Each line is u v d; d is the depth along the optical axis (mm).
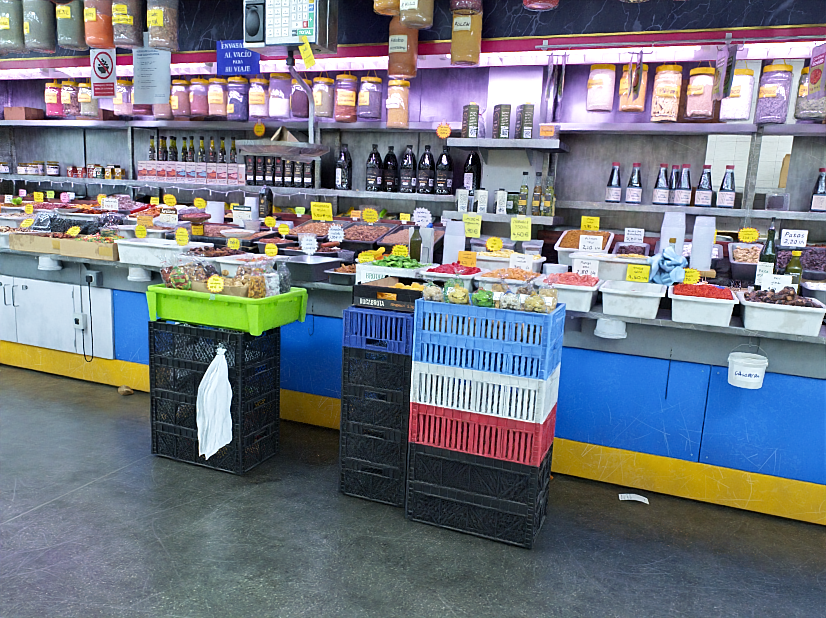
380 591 2084
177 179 4738
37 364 4230
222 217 4325
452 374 2384
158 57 3963
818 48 2662
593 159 3915
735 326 2583
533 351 2258
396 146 4370
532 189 3629
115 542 2292
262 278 3063
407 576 2173
